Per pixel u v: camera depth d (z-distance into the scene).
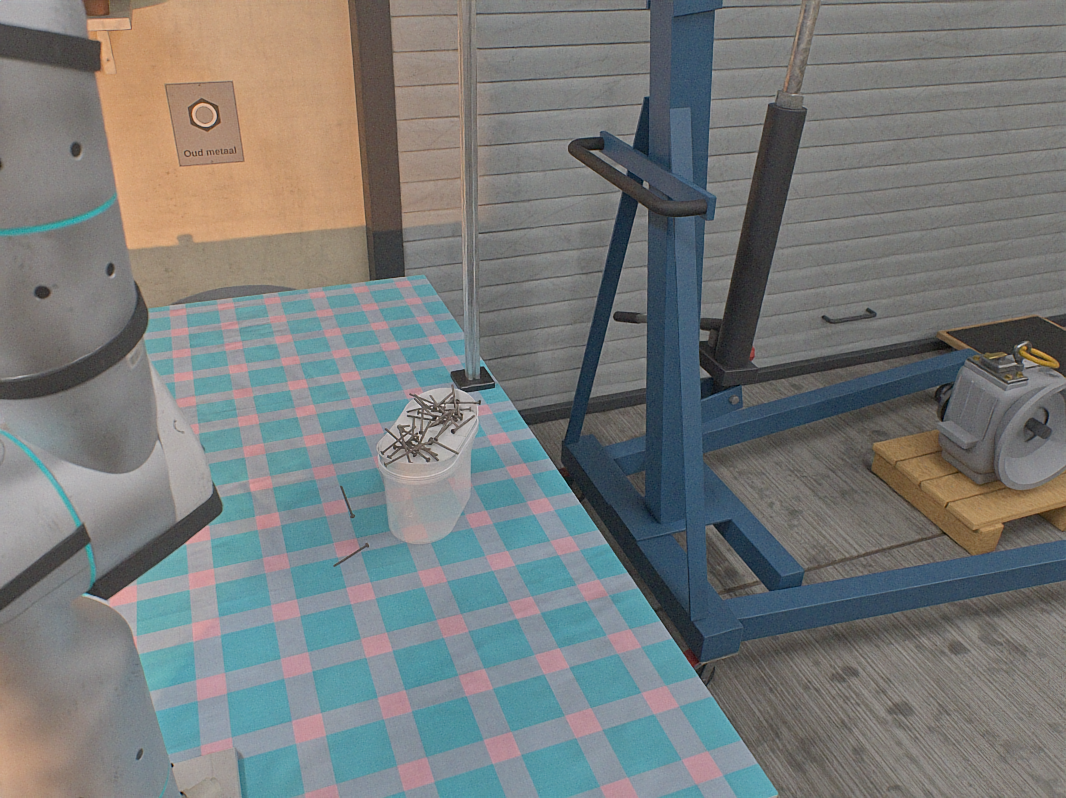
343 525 1.159
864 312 3.041
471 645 0.987
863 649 1.975
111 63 1.963
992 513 2.237
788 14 2.394
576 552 1.125
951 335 3.102
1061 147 2.990
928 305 3.136
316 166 2.233
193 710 0.903
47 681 0.552
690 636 1.793
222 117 2.098
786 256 2.800
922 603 1.941
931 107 2.716
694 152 1.577
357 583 1.067
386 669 0.954
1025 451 2.285
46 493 0.528
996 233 3.080
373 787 0.832
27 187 0.442
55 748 0.576
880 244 2.915
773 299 2.868
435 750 0.869
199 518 0.614
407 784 0.836
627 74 2.321
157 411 0.583
